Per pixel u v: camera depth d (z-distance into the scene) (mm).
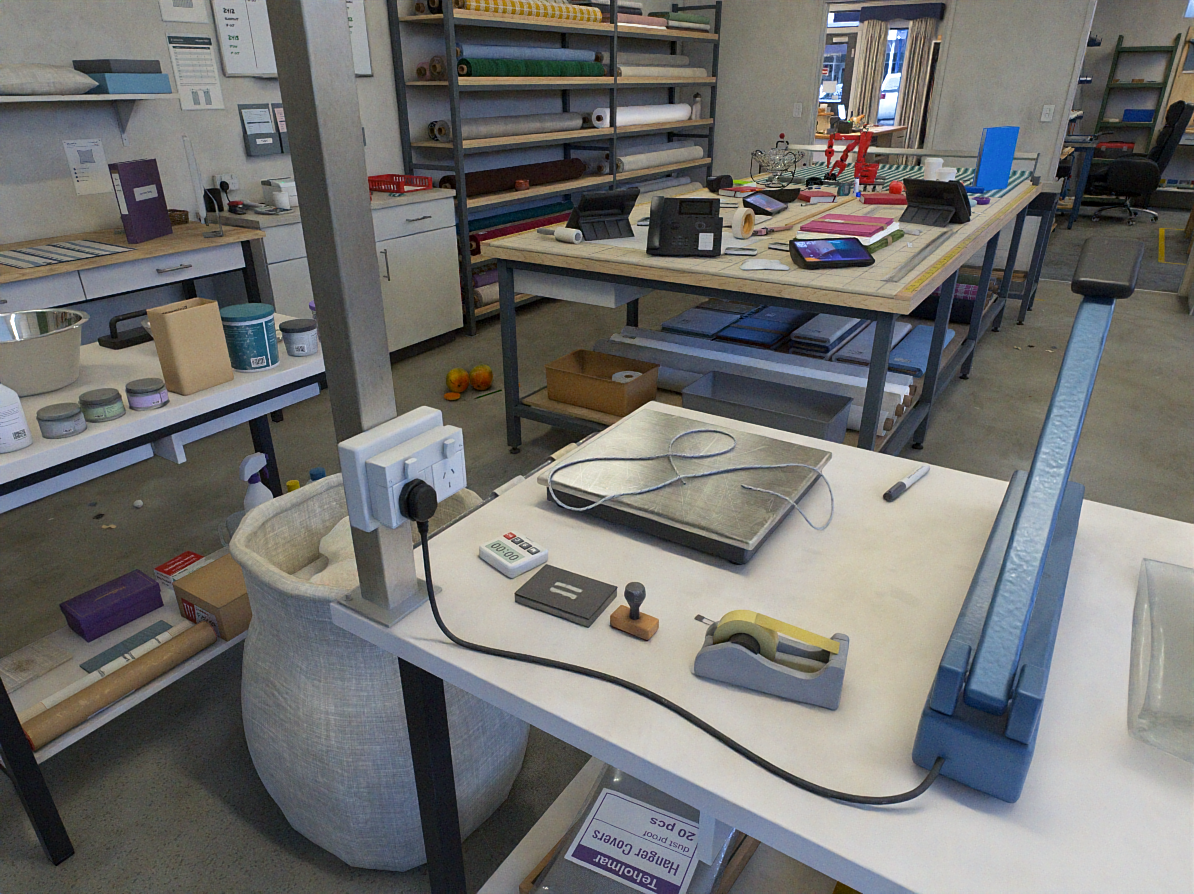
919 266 2563
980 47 5880
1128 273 849
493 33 5116
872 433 2460
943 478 1245
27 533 2812
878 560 1034
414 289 4414
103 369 1748
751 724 772
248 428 3656
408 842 1542
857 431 2994
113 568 2605
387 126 4581
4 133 3056
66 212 3299
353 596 958
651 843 1292
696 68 6605
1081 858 637
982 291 3986
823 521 1126
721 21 6842
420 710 1028
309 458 3359
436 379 4243
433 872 1180
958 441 3474
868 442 2478
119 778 1816
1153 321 5164
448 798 1119
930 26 10273
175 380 1591
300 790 1542
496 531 1107
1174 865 631
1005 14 5724
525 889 1268
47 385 1606
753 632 807
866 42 10722
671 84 6241
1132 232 8139
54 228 3276
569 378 3202
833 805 685
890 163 9638
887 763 727
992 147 4170
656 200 2759
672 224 2745
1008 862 634
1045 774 714
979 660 673
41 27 3075
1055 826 665
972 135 6114
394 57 4482
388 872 1595
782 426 2746
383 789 1474
